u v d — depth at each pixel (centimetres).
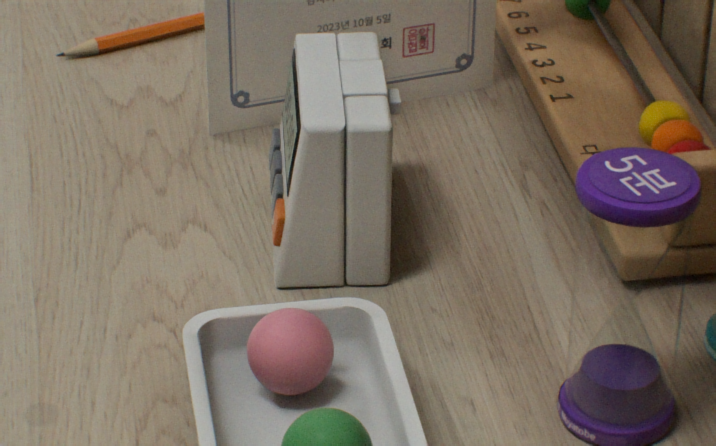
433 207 83.0
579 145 83.9
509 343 74.8
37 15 98.1
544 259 79.7
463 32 89.8
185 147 87.2
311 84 76.6
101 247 80.3
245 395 71.5
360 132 74.0
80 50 94.0
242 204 83.1
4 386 72.4
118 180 84.8
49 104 90.4
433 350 74.4
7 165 85.8
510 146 87.3
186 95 91.2
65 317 76.1
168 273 78.7
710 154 75.9
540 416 71.0
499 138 87.9
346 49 79.1
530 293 77.6
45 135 88.0
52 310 76.5
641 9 99.6
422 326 75.7
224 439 69.3
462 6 89.1
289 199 75.7
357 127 73.9
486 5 89.5
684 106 86.8
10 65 93.6
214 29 85.3
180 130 88.4
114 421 70.7
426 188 84.3
